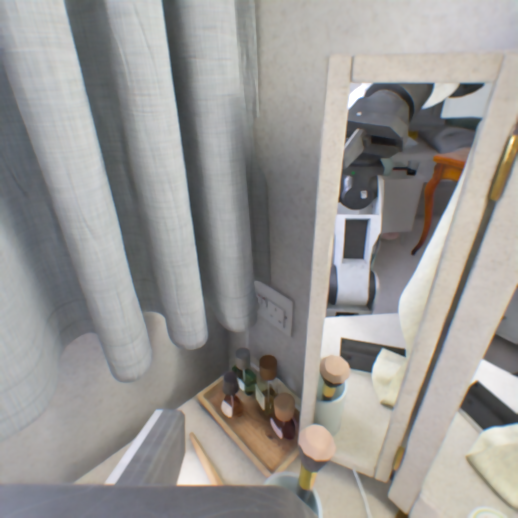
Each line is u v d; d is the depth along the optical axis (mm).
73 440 628
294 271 529
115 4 264
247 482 499
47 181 290
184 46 320
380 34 307
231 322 479
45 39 237
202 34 303
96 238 316
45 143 267
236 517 67
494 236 238
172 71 389
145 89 294
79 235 310
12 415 349
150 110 303
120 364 399
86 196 295
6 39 232
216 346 818
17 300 329
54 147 269
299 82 395
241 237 414
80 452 650
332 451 358
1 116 334
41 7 230
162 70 295
